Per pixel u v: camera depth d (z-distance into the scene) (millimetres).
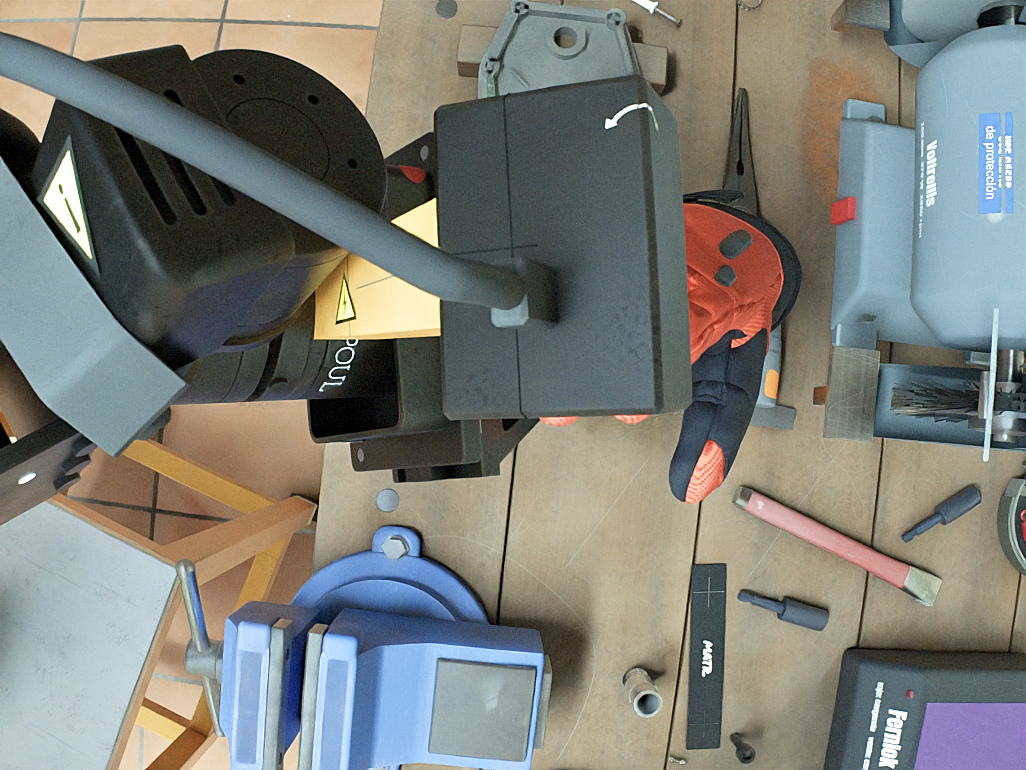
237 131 187
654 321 165
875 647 624
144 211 157
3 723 791
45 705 792
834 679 623
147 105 121
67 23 1555
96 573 797
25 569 796
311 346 254
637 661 624
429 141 279
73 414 176
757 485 628
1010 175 445
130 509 1523
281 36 1553
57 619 795
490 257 177
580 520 627
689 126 637
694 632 621
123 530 836
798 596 625
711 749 621
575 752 621
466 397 180
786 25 640
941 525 627
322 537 626
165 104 122
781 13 641
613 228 167
